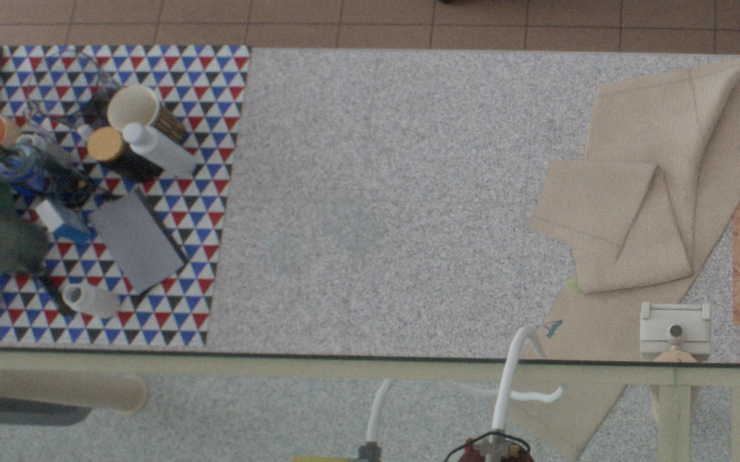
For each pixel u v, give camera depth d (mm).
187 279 1355
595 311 1346
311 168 1404
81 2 2458
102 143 1297
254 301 1349
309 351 1330
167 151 1313
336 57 1453
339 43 2429
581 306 1348
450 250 1372
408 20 2449
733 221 1385
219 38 2431
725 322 1348
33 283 1351
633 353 1331
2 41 2427
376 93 1437
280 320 1342
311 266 1364
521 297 1354
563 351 1330
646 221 1375
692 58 1458
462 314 1347
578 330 1339
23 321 1336
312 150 1412
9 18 2445
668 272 1347
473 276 1362
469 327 1342
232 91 1435
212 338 1334
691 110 1413
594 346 1333
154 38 2430
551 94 1439
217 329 1337
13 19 2444
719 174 1402
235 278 1358
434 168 1405
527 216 1387
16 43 2425
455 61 1453
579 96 1439
